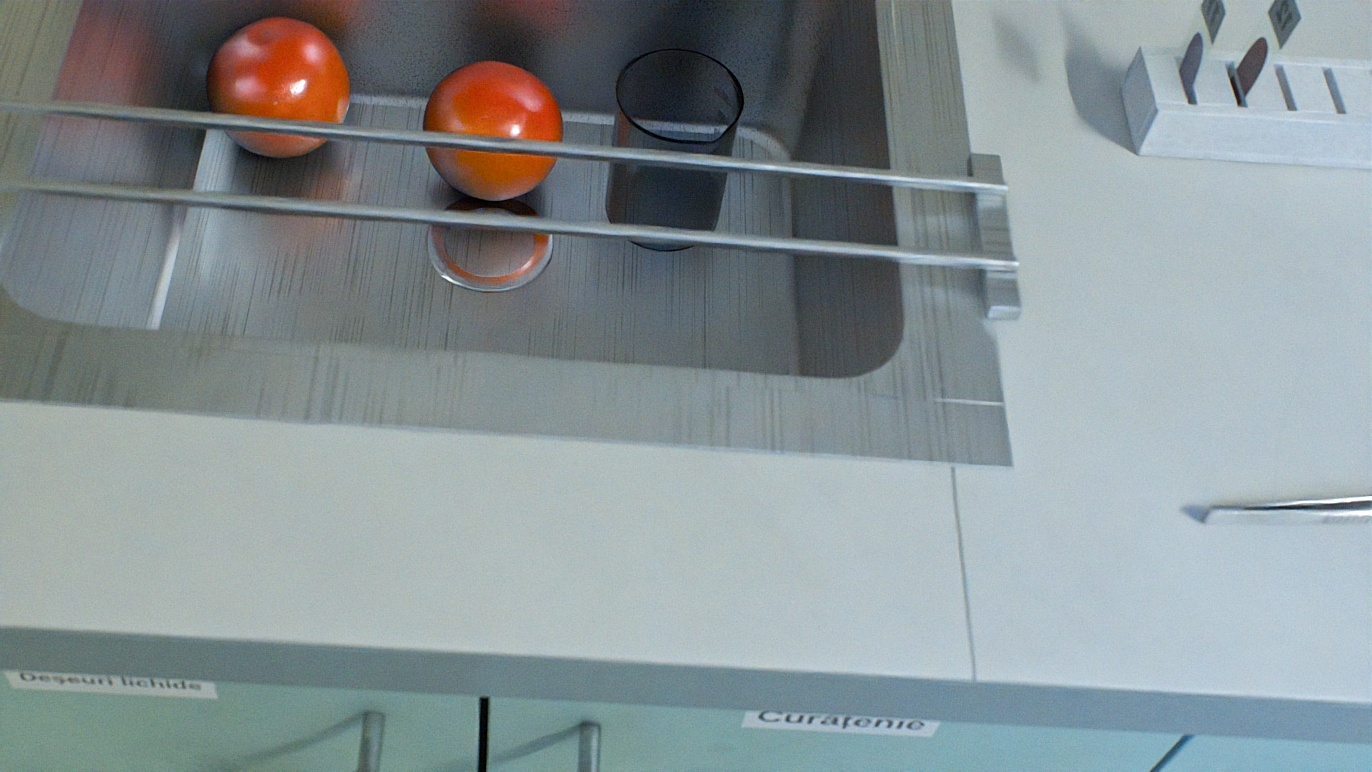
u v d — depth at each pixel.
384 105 0.975
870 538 0.617
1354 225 0.743
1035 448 0.650
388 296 0.892
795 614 0.594
